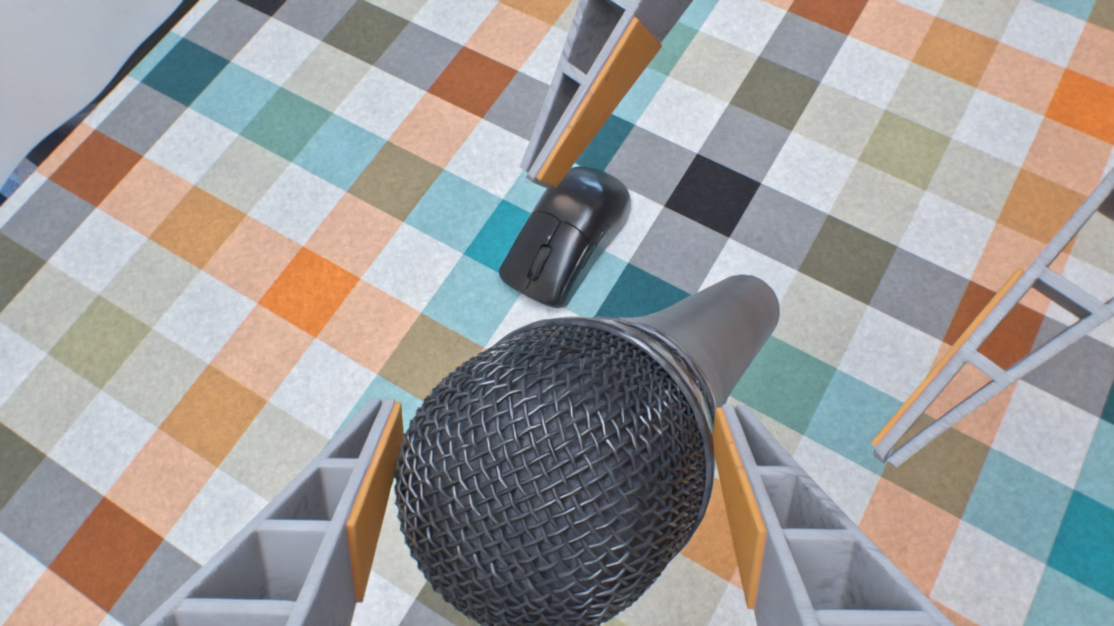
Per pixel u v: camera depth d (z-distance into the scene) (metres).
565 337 0.131
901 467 0.560
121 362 0.614
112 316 0.629
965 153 0.656
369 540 0.114
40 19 0.636
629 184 0.657
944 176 0.648
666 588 0.536
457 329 0.613
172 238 0.654
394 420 0.131
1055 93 0.675
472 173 0.667
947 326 0.599
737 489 0.119
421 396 0.594
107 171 0.682
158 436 0.590
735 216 0.641
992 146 0.657
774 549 0.102
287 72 0.715
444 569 0.123
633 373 0.131
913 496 0.552
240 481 0.575
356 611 0.538
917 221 0.634
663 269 0.626
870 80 0.687
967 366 0.586
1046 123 0.664
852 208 0.640
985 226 0.630
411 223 0.651
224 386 0.603
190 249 0.649
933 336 0.596
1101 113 0.666
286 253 0.644
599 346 0.131
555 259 0.601
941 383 0.123
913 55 0.696
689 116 0.680
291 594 0.108
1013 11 0.710
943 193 0.642
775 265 0.624
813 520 0.113
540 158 0.155
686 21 0.719
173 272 0.642
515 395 0.118
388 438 0.126
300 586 0.108
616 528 0.114
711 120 0.678
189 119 0.699
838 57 0.698
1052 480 0.553
